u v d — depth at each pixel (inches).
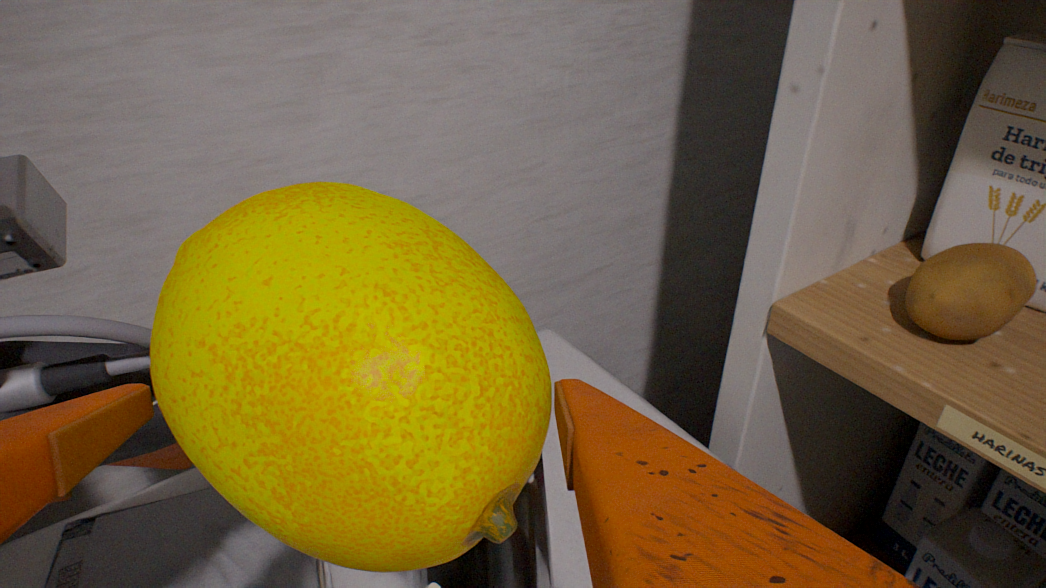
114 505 18.35
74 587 15.73
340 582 16.35
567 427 4.55
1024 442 14.27
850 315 18.26
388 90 21.57
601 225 29.93
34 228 7.30
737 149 33.06
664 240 32.92
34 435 4.38
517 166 25.85
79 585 15.71
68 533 17.40
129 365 6.87
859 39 15.81
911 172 20.28
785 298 19.00
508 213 26.61
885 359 16.61
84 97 17.03
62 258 7.82
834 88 16.09
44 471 4.40
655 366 37.34
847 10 15.07
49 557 16.94
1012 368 16.27
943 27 17.72
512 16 22.92
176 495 18.65
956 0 17.50
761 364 20.18
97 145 17.66
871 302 18.80
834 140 17.09
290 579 15.41
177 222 19.66
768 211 18.18
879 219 20.42
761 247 18.74
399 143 22.61
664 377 38.36
